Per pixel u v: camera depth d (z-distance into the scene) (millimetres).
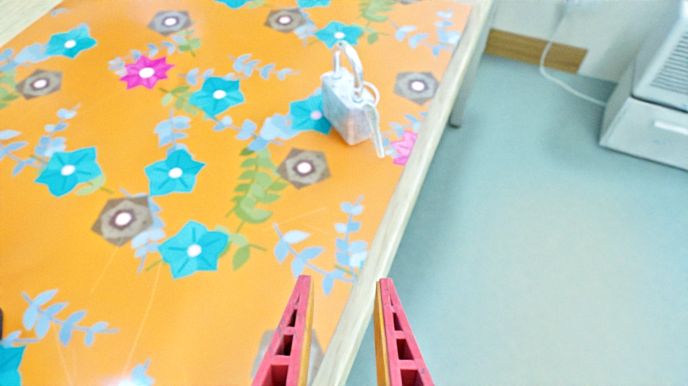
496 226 1387
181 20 462
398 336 128
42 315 285
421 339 1189
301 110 388
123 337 277
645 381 1128
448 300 1251
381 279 153
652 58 1295
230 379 262
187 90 403
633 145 1506
